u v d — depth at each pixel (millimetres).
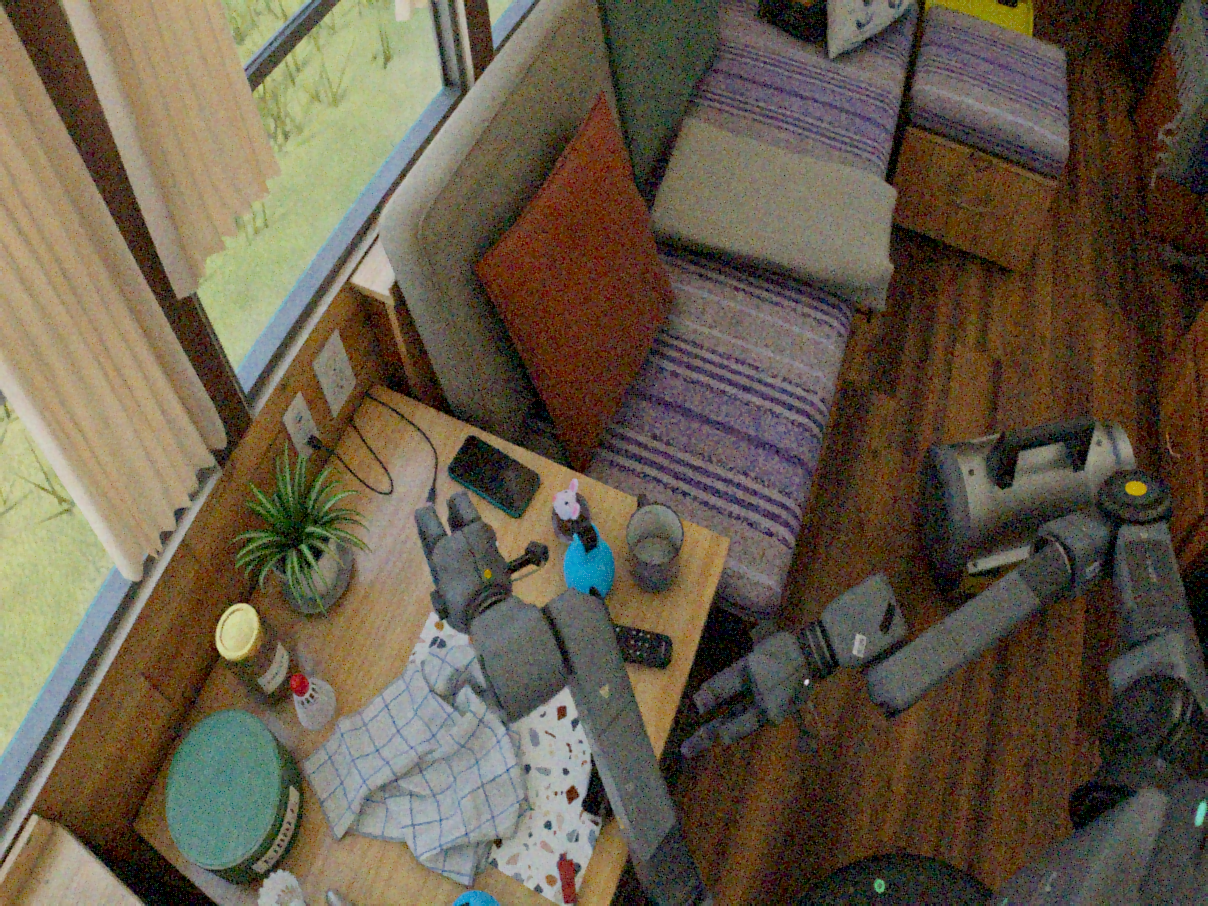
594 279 1329
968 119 1979
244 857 898
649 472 1436
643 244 1437
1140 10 2717
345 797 1009
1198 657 701
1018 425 2012
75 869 816
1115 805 639
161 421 873
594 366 1349
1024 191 2035
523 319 1237
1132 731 658
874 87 2021
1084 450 1496
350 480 1280
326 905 946
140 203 773
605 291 1356
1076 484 1515
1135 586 807
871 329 2196
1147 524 879
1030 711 1623
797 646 920
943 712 1641
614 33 1530
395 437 1320
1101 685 1636
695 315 1617
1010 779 1552
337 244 1243
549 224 1255
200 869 965
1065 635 1706
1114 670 750
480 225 1213
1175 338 2150
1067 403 2042
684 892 793
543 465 1280
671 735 1420
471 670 1071
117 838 970
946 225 2238
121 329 790
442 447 1306
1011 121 1942
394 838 991
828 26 2049
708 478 1425
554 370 1303
